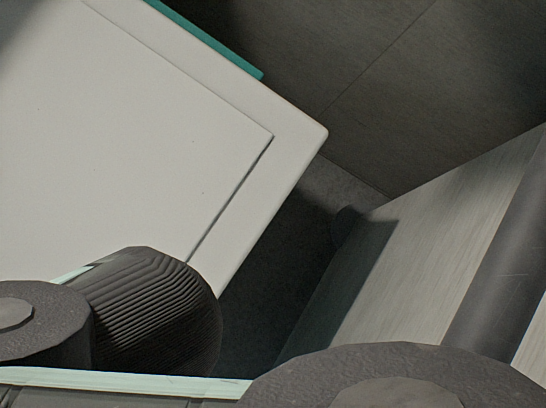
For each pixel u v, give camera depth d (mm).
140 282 125
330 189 1314
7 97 726
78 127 733
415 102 1017
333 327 950
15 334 108
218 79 769
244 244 749
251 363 1249
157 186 738
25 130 724
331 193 1314
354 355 70
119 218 727
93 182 728
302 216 1299
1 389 67
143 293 123
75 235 718
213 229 746
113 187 731
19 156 720
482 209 717
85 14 750
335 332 931
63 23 746
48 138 727
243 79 773
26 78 732
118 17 761
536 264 363
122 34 754
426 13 839
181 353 124
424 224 850
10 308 113
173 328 123
